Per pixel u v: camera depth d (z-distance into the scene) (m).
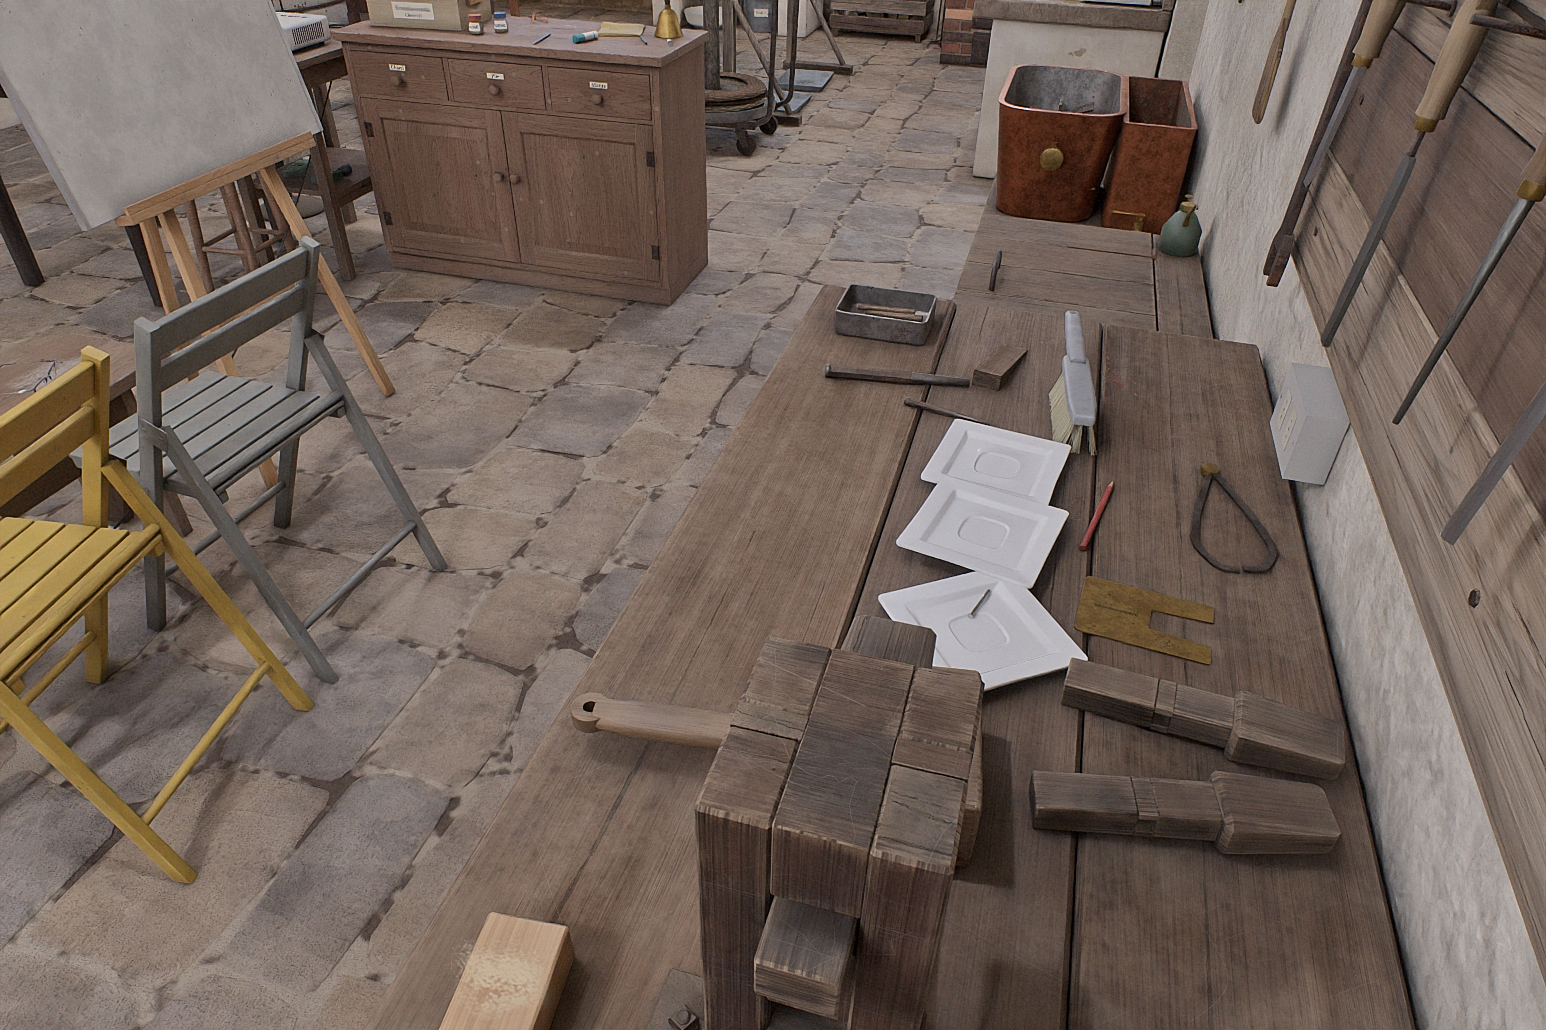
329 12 7.530
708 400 3.055
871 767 0.433
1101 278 2.102
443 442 2.836
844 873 0.413
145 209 2.205
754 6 7.507
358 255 3.944
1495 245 0.665
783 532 1.103
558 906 0.731
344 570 2.371
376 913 1.658
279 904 1.663
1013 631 0.966
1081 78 3.006
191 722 1.980
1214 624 0.993
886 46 7.316
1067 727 0.880
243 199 3.654
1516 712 0.601
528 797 0.809
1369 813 0.844
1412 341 0.874
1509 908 0.614
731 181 4.746
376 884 1.698
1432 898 0.711
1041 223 2.358
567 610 2.271
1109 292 2.039
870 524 1.118
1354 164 1.141
